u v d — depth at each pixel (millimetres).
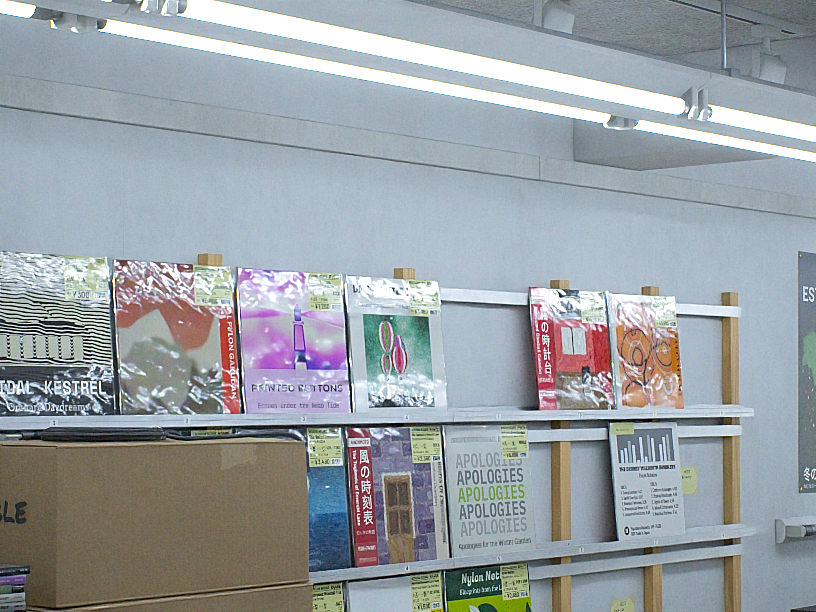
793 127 3619
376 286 4318
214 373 3908
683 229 5348
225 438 2831
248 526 2808
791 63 4555
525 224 4803
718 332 5469
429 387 4413
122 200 3812
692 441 5348
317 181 4238
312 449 4141
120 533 2626
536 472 4804
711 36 4535
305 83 4219
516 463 4671
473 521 4520
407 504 4348
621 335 5019
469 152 4605
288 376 4069
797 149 3840
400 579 4348
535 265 4829
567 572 4833
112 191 3793
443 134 4572
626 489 5004
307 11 2645
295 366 4088
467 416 4493
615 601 5042
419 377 4391
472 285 4636
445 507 4446
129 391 3732
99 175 3770
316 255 4228
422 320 4423
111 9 2450
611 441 4980
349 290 4248
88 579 2583
